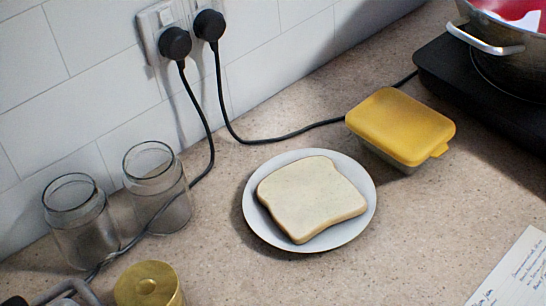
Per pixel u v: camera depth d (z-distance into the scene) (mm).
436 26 1106
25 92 747
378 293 775
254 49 944
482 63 904
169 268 746
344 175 887
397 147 851
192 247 843
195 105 889
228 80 944
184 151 960
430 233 825
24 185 813
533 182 865
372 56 1068
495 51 755
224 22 838
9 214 822
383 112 900
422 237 822
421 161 843
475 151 911
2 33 693
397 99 915
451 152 913
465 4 810
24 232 852
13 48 710
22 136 775
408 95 998
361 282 787
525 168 882
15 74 727
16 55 716
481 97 892
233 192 899
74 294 804
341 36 1054
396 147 851
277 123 983
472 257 796
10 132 762
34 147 793
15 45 709
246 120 993
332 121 969
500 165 890
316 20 996
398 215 848
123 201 906
